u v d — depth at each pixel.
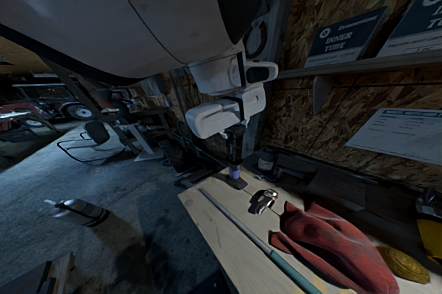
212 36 0.075
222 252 0.282
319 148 0.563
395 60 0.195
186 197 0.433
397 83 0.322
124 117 1.584
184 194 0.446
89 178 1.660
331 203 0.377
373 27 0.265
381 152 0.413
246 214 0.362
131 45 0.078
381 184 0.419
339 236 0.237
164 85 1.617
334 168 0.504
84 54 0.084
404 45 0.242
